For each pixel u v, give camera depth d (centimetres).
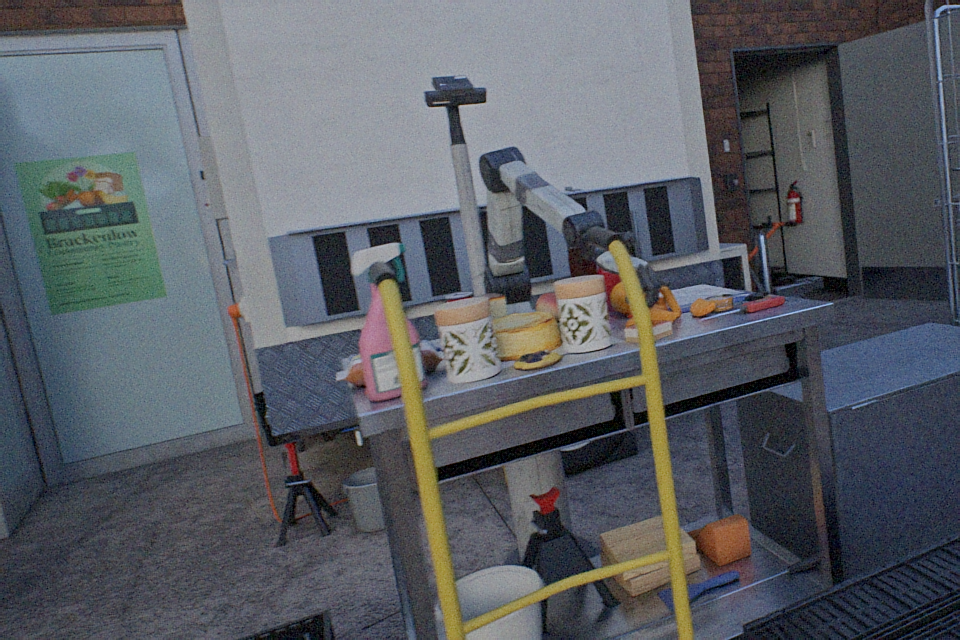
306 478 372.3
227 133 280.6
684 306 182.4
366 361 130.7
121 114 422.1
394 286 103.5
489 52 319.2
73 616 261.6
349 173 299.4
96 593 277.0
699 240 352.7
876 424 187.4
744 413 219.7
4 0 388.9
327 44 292.9
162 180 432.4
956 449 199.6
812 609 145.1
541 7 327.2
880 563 191.1
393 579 256.2
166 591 270.8
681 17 355.1
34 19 394.5
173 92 430.2
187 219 438.8
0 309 634.3
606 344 150.1
